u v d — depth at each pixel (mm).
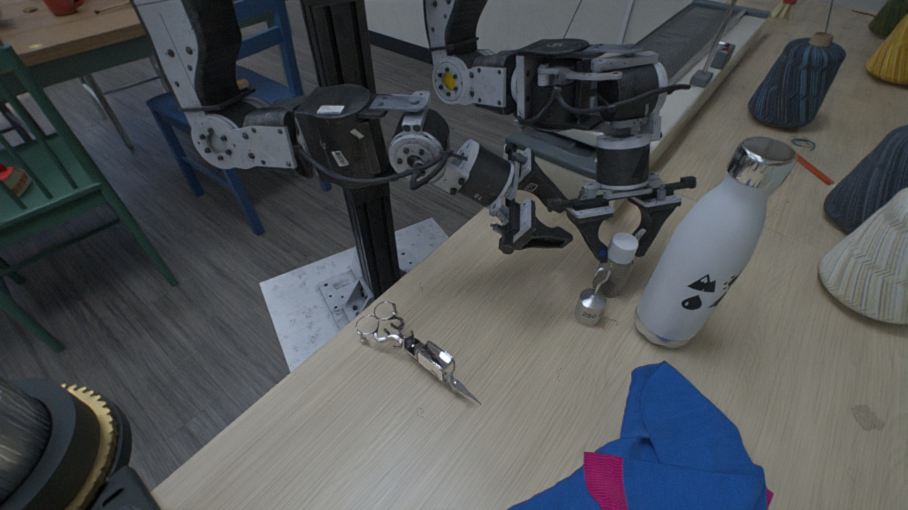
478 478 409
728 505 376
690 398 455
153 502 382
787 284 579
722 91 990
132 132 2343
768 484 404
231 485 405
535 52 461
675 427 435
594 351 506
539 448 428
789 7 1339
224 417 1220
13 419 341
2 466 329
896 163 568
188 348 1381
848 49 1169
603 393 469
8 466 335
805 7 1432
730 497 381
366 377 483
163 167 2105
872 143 830
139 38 1438
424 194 1947
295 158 448
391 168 474
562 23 2254
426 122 417
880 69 998
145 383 1295
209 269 1624
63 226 1799
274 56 3097
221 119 440
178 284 1571
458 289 574
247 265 1638
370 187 658
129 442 427
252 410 457
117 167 2106
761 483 389
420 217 1834
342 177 422
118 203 1317
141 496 381
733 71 1069
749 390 471
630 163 456
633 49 420
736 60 1034
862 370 488
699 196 714
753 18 1154
